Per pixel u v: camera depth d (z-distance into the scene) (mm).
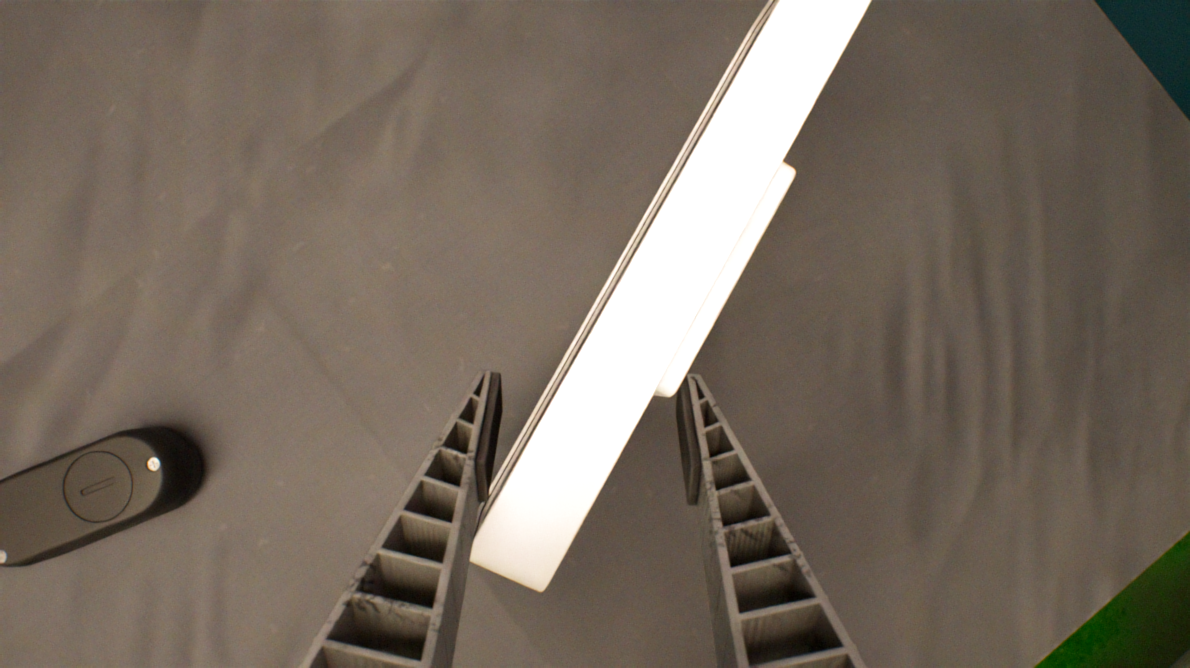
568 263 350
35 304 336
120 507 303
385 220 346
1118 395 361
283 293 342
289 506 337
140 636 330
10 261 336
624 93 356
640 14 359
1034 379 359
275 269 342
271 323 341
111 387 335
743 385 351
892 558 350
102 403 335
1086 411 359
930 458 354
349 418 340
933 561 351
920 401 355
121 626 330
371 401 341
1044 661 1060
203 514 334
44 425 333
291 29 349
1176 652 1071
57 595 329
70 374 335
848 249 357
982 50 367
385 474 340
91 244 339
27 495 304
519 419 344
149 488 303
